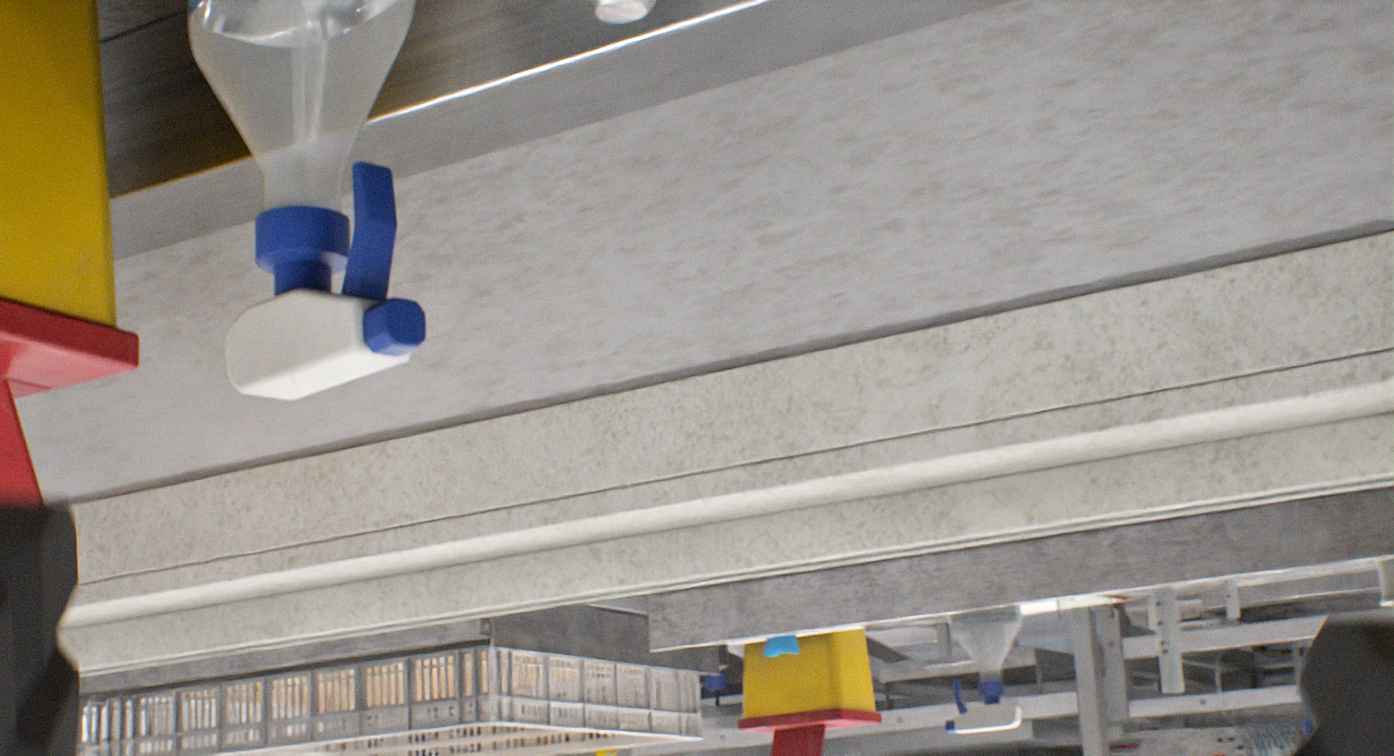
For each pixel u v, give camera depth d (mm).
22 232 829
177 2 957
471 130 908
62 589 94
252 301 1006
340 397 965
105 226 867
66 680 98
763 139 863
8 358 836
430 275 948
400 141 917
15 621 90
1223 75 760
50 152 850
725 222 866
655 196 888
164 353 1033
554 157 921
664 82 867
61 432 1063
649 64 848
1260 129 749
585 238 904
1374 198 722
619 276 891
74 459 1054
